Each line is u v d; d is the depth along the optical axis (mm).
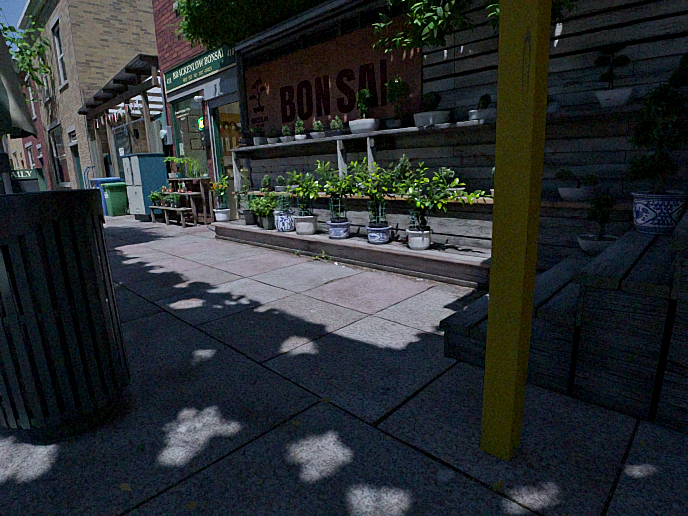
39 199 1089
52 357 1206
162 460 1180
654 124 1955
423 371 1642
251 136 5188
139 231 6088
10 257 1106
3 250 1096
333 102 4060
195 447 1235
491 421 1127
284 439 1260
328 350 1869
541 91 910
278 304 2531
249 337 2051
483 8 2911
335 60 3930
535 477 1054
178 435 1295
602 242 2067
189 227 6266
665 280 1191
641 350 1215
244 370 1712
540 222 2629
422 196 3229
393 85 3256
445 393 1475
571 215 2490
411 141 3549
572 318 1346
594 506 948
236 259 3875
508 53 903
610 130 2480
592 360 1325
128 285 3107
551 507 956
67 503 1020
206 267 3591
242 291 2833
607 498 972
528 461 1114
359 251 3378
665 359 1589
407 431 1274
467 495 1009
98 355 1329
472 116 2869
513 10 876
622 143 2432
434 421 1317
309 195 3655
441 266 2835
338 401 1458
